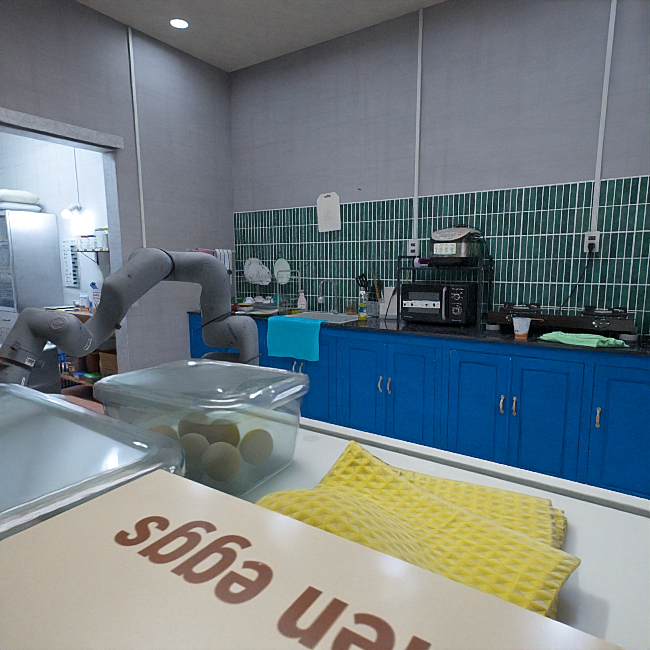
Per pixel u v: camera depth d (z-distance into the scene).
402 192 3.408
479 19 2.984
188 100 3.878
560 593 0.189
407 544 0.185
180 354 3.992
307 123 3.805
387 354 2.970
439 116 3.193
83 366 4.521
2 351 1.016
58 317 1.043
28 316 1.052
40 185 5.037
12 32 2.816
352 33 3.488
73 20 3.094
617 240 2.697
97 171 4.418
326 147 3.729
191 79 3.889
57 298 4.995
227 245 4.352
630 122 2.609
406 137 3.343
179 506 0.122
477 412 2.673
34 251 4.778
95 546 0.106
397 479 0.250
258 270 3.976
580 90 2.722
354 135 3.576
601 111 2.659
